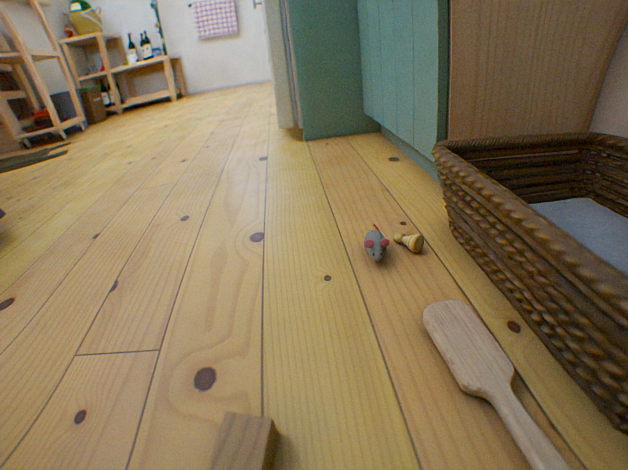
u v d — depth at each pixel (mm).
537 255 254
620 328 175
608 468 186
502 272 337
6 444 238
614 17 416
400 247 452
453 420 232
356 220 530
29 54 1664
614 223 380
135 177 883
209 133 1259
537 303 272
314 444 231
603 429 205
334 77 893
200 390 282
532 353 272
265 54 3149
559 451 197
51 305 404
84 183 924
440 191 594
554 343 250
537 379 248
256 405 266
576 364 226
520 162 457
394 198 585
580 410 218
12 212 788
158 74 3085
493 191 297
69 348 331
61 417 255
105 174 972
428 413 242
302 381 285
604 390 203
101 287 434
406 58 542
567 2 398
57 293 429
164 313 379
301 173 739
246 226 550
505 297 343
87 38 2445
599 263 183
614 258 322
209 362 311
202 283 425
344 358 303
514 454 200
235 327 352
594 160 454
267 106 1686
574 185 475
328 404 262
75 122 2076
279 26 821
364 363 296
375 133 984
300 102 920
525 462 194
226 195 676
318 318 353
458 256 420
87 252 530
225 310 377
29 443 237
